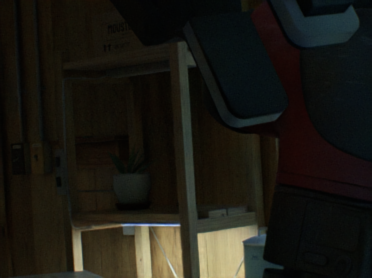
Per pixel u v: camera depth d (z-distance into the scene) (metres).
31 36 3.494
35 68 3.483
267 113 0.287
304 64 0.605
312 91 0.595
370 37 0.589
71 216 2.819
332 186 0.583
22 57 3.536
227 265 2.876
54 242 3.440
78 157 3.310
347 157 0.582
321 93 0.590
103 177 3.246
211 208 2.672
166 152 3.036
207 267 2.933
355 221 0.570
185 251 2.508
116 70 2.884
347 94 0.582
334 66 0.589
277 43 0.649
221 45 0.293
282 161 0.614
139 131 3.060
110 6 3.195
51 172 3.426
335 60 0.590
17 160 3.501
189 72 2.957
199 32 0.292
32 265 3.535
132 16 0.325
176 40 0.320
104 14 2.796
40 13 3.454
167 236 3.045
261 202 2.732
